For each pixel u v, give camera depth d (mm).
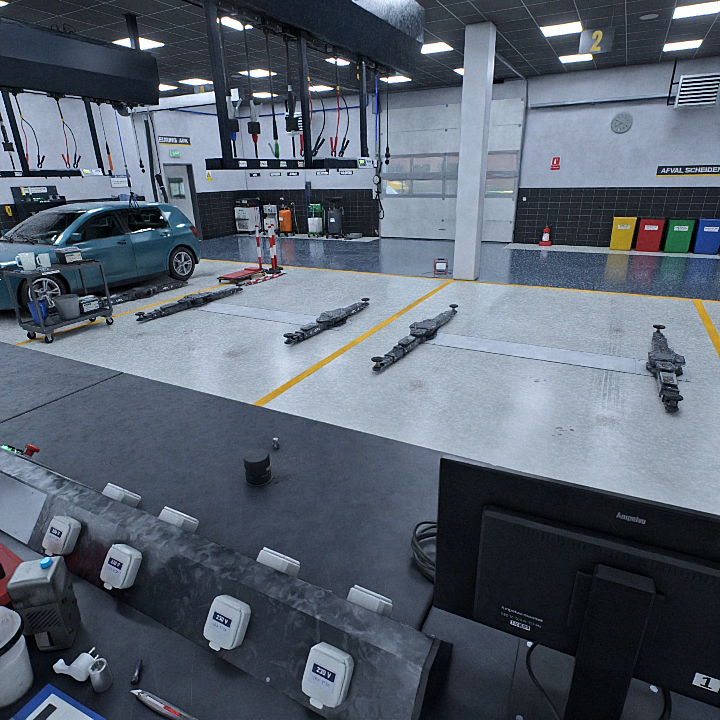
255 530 1185
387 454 1491
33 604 843
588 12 6674
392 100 12770
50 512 1153
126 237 7772
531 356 4934
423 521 1150
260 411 1782
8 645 766
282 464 1453
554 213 11868
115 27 6848
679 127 10177
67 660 875
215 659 871
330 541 1144
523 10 6526
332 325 5991
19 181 9947
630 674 663
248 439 1595
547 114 11221
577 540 664
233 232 15713
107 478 1404
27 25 5214
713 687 655
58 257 5928
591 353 4977
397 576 1041
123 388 2004
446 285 8089
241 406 1824
